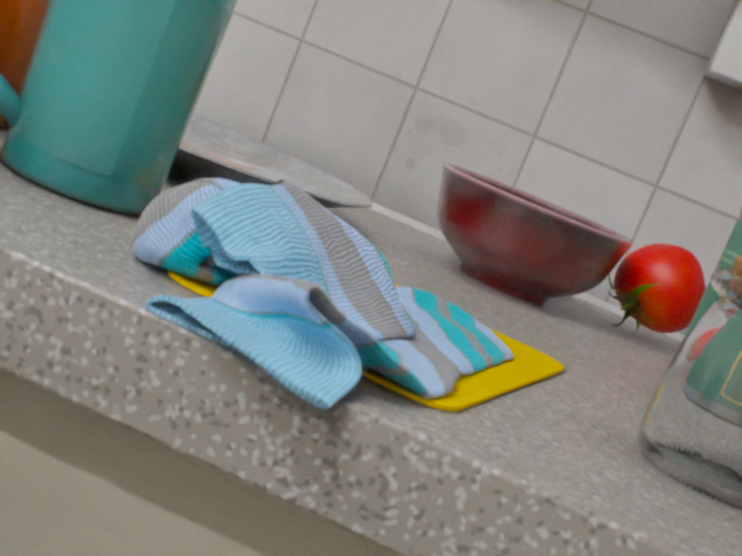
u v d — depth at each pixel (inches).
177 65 21.08
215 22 21.35
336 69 39.74
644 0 37.90
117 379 16.17
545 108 38.67
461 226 31.97
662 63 37.95
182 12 20.75
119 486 17.97
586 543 15.24
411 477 15.57
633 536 15.14
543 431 18.48
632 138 38.28
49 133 20.93
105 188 21.19
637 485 17.56
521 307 31.13
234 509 17.68
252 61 40.21
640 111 38.17
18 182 20.85
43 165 21.02
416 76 39.31
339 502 15.76
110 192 21.26
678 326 33.83
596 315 36.05
